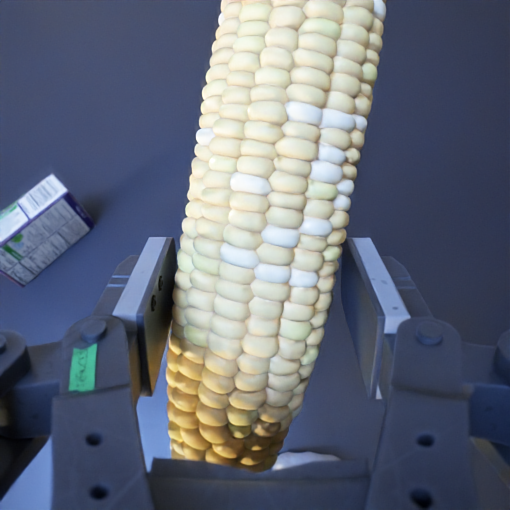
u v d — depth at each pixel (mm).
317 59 105
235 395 103
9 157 496
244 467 107
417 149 461
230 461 106
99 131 506
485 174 438
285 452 306
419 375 73
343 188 111
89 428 59
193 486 56
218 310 104
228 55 116
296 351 105
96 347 83
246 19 113
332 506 52
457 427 55
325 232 107
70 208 395
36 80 559
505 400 73
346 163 113
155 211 444
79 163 484
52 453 54
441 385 70
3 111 535
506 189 427
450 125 474
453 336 81
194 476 59
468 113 480
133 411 62
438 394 63
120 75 553
